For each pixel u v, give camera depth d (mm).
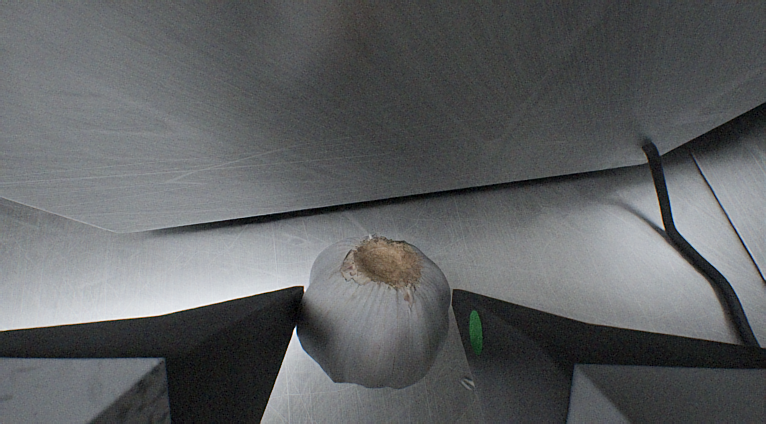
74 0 56
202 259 179
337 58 78
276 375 72
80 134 88
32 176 103
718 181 224
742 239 216
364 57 79
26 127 82
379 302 73
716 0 83
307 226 192
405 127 115
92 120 84
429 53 82
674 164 236
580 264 200
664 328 191
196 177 122
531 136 140
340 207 198
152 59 69
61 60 66
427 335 75
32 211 179
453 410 165
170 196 133
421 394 166
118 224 152
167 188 126
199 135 97
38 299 164
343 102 95
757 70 121
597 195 220
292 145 112
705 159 230
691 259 208
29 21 58
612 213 216
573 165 189
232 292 174
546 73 99
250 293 175
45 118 81
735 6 86
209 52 70
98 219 142
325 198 168
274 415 156
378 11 68
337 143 117
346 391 163
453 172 165
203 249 181
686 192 228
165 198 134
